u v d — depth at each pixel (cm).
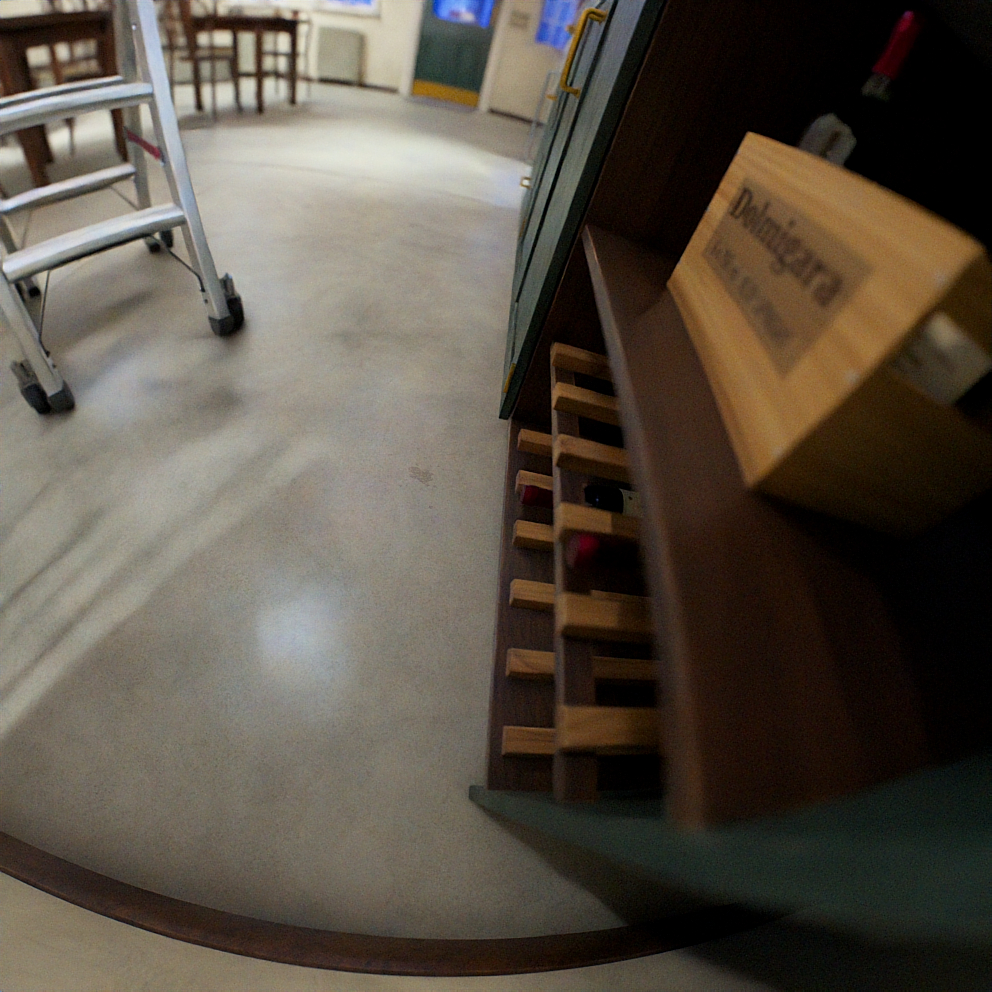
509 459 68.6
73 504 52.4
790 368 21.1
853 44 24.6
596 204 44.1
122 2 37.0
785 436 20.8
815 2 22.5
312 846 39.7
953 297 12.0
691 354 31.7
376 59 384.0
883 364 15.2
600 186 42.2
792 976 24.6
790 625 18.3
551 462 70.8
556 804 25.3
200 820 37.0
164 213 60.0
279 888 35.6
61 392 55.9
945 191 33.7
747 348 25.4
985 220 34.6
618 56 33.4
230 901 32.8
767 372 23.1
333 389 83.1
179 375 74.0
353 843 41.4
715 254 31.0
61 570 46.4
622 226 46.0
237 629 52.0
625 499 59.8
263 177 147.7
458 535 71.5
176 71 286.5
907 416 17.2
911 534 25.8
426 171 195.3
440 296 115.3
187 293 89.6
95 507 53.7
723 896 46.0
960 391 18.4
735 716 14.8
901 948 23.0
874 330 15.4
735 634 17.1
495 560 70.6
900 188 35.3
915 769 15.0
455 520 73.0
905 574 24.0
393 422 82.2
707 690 15.2
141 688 43.0
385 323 100.9
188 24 147.7
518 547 59.3
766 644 17.2
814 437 19.4
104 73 101.8
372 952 31.2
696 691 15.0
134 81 52.6
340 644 55.6
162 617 49.1
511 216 176.5
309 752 46.2
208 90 290.7
